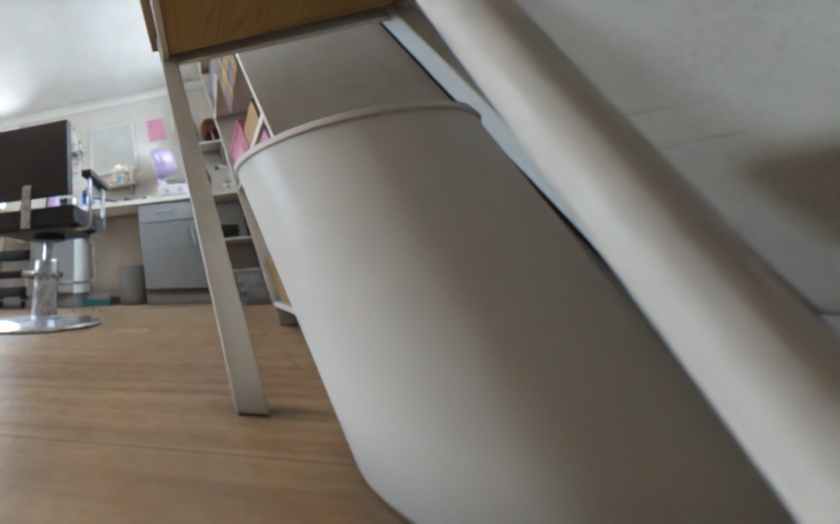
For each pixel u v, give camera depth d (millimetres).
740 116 301
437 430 188
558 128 110
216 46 721
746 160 303
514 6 131
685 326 86
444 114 261
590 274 198
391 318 217
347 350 237
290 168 300
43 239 1474
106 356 697
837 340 75
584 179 104
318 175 277
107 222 3033
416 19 587
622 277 99
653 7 339
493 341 186
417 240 221
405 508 198
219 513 213
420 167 239
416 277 214
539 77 117
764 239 303
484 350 186
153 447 302
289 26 651
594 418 161
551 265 197
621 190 97
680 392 166
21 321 1210
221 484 243
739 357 79
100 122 3779
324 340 257
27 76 3404
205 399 417
